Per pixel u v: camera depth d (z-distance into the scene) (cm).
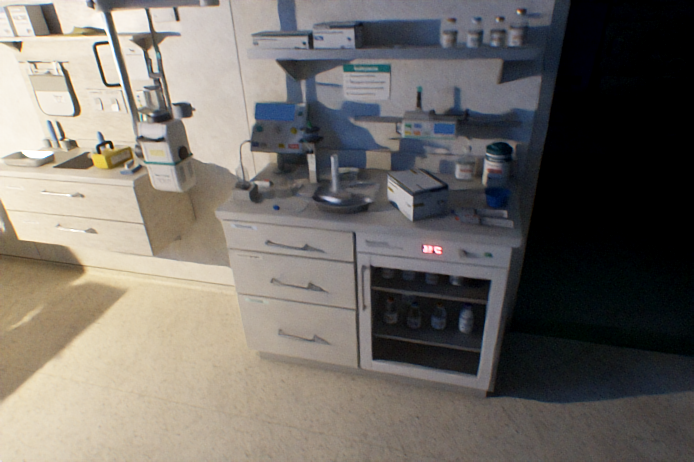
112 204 219.4
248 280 198.9
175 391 216.4
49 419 204.9
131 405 210.1
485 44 179.2
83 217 230.6
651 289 270.9
